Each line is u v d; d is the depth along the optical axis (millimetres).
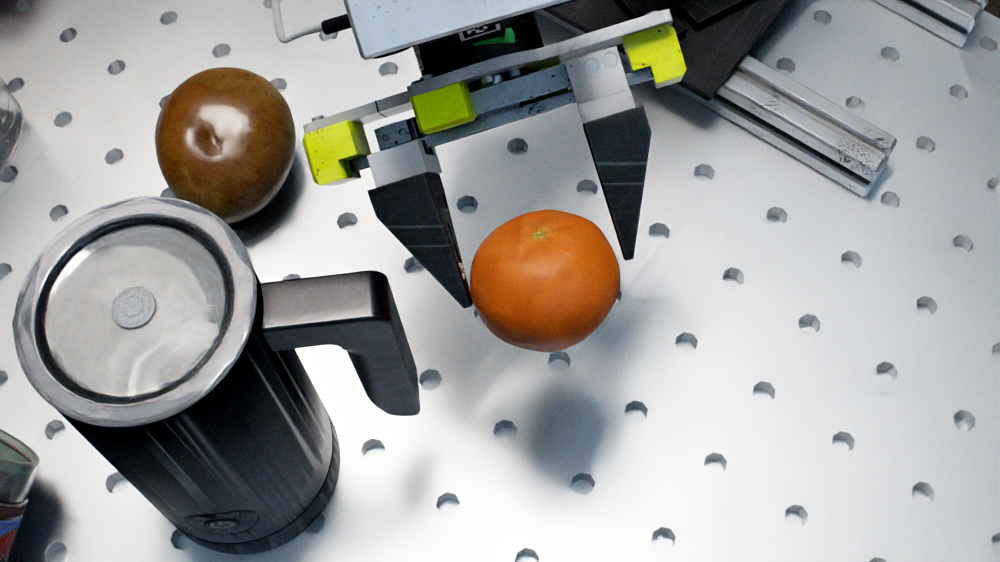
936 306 643
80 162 698
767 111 669
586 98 472
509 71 484
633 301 648
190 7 752
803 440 609
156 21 748
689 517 591
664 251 662
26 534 592
